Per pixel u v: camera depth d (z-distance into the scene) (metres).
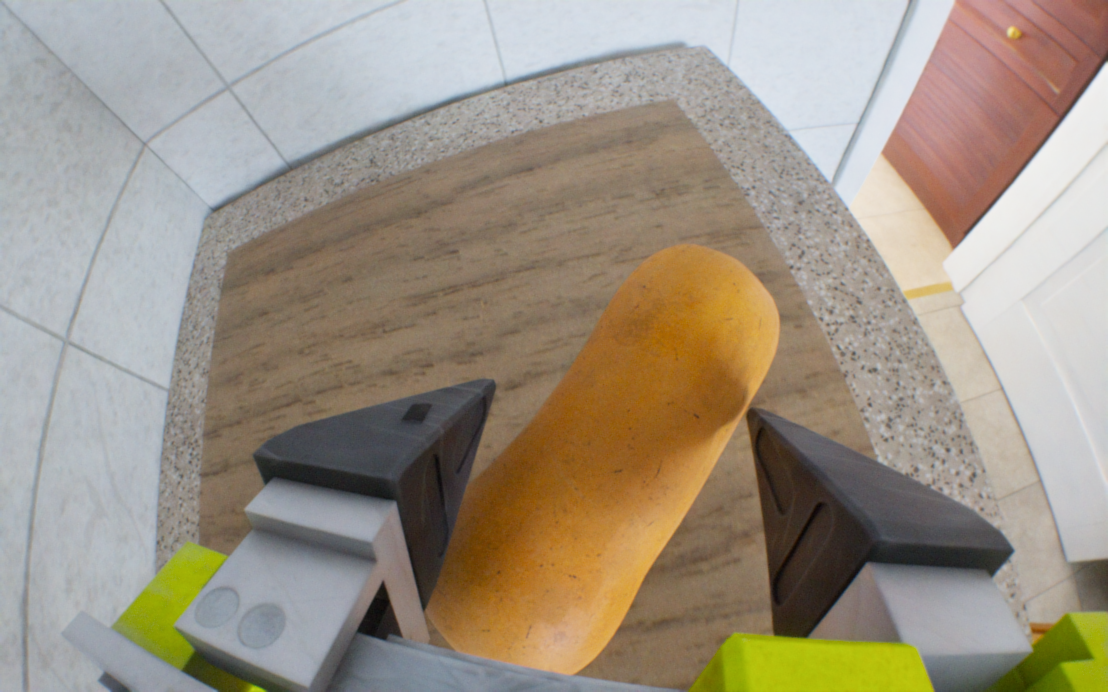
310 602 0.050
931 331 0.955
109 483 0.259
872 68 0.329
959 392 0.886
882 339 0.199
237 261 0.358
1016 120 0.585
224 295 0.347
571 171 0.288
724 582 0.188
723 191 0.253
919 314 0.978
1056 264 0.572
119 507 0.263
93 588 0.225
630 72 0.314
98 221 0.272
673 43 0.329
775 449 0.081
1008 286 0.739
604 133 0.294
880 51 0.307
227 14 0.245
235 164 0.384
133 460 0.285
